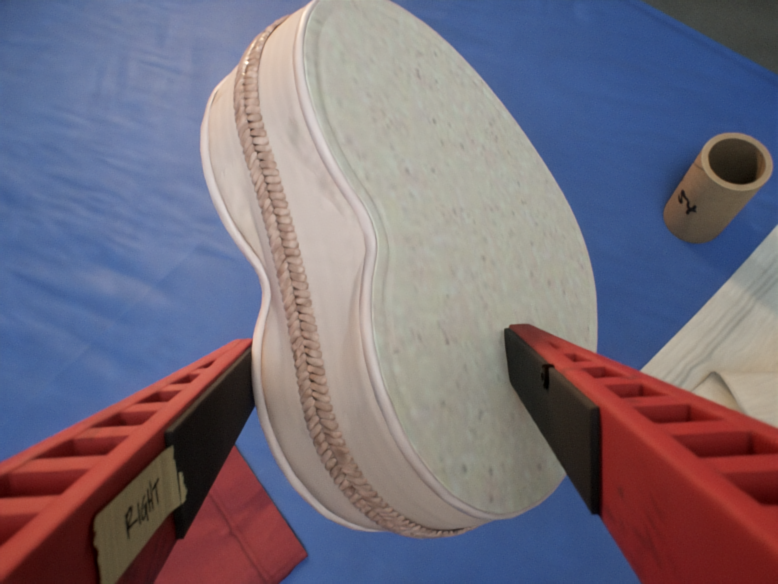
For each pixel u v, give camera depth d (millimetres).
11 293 352
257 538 292
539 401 94
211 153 115
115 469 58
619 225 340
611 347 315
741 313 316
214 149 114
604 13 395
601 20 393
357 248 101
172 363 329
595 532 284
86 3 431
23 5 435
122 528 57
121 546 56
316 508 111
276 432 106
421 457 92
